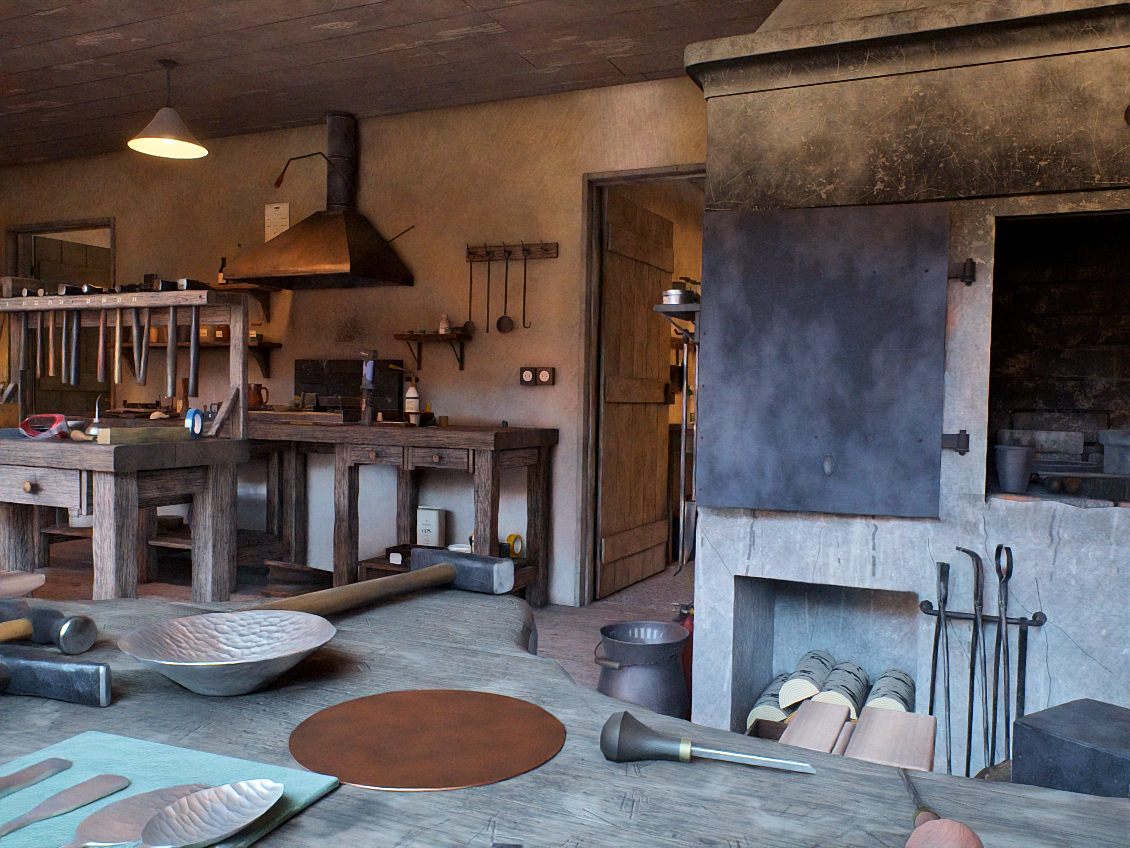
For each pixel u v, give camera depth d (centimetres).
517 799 46.5
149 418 480.0
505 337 454.4
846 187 220.7
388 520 486.7
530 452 428.6
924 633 215.9
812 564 226.4
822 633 277.4
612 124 427.8
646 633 274.1
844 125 220.4
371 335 487.8
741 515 233.7
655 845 41.9
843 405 215.8
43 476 260.6
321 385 495.8
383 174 481.6
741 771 50.6
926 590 215.5
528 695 62.6
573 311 438.8
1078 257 278.4
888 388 212.9
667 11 343.6
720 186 233.4
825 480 217.6
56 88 445.4
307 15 353.3
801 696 247.2
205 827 41.3
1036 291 284.8
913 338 211.0
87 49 393.1
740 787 48.5
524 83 425.5
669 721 58.2
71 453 251.8
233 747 52.5
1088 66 199.0
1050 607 204.8
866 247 213.2
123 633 76.6
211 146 530.4
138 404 494.8
